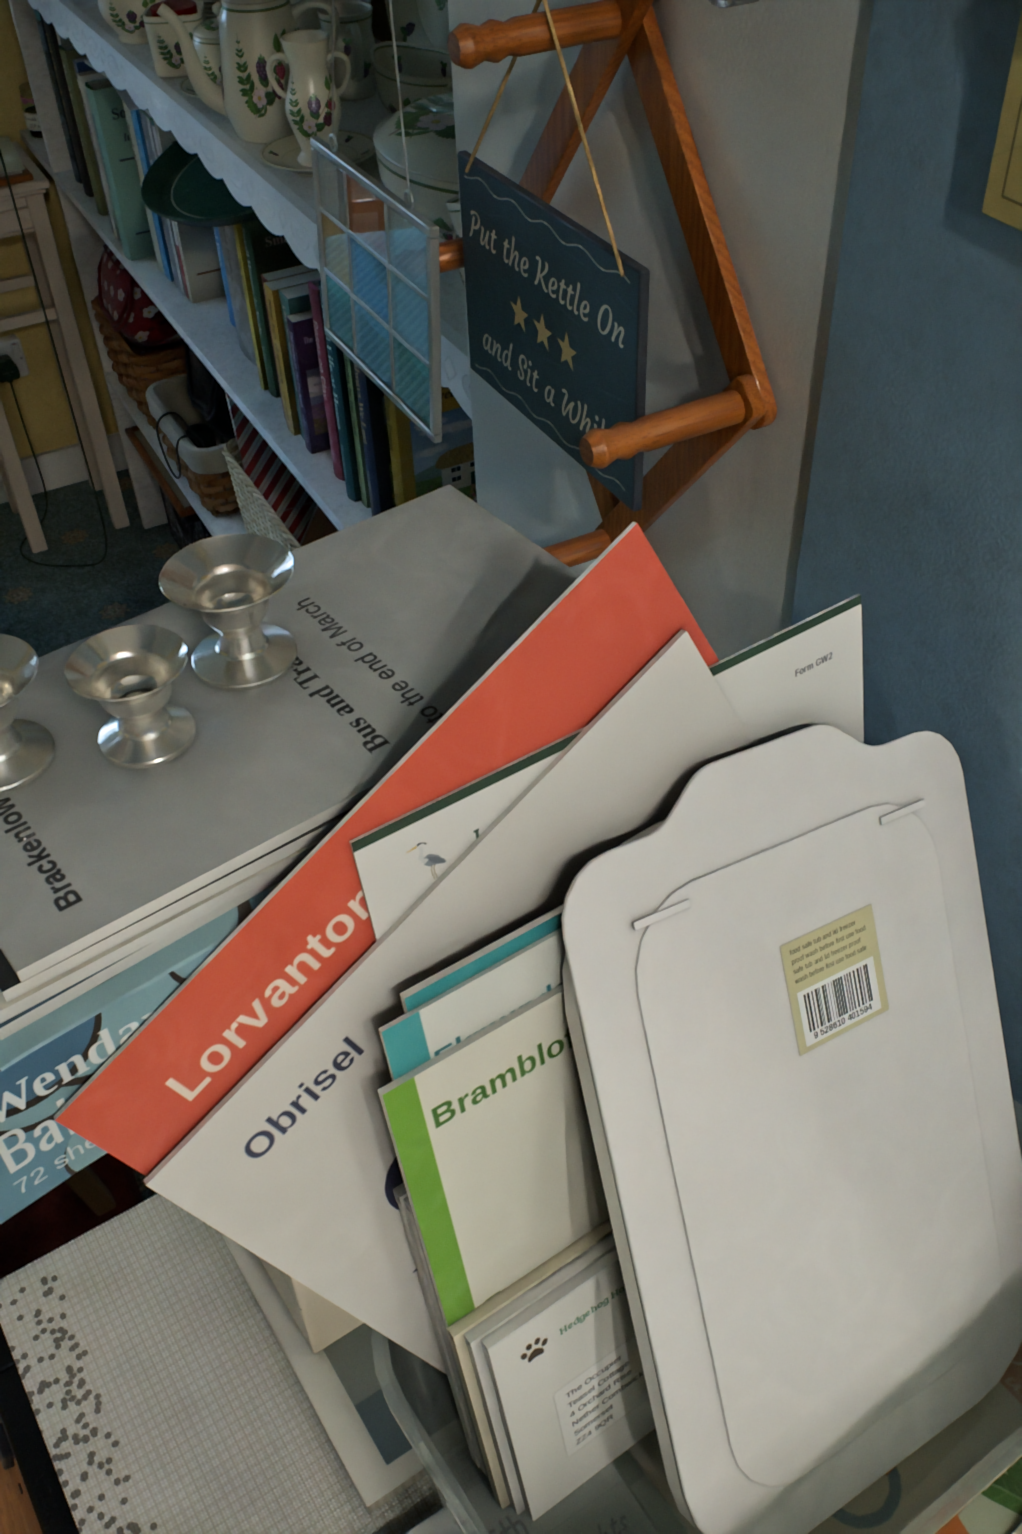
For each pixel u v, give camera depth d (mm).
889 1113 511
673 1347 464
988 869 567
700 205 575
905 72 457
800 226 539
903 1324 522
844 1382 507
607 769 445
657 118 581
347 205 708
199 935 397
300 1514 549
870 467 546
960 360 481
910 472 525
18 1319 613
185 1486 558
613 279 574
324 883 403
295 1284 545
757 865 470
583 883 433
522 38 552
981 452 487
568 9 559
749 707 475
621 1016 444
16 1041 371
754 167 552
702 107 569
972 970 533
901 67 458
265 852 402
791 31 505
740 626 687
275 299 1660
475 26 545
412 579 495
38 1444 597
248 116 1422
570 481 805
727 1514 481
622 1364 522
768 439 609
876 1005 504
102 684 423
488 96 732
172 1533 545
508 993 437
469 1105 442
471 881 430
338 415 1588
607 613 425
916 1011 516
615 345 592
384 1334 489
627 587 425
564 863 450
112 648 426
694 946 457
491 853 430
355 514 1639
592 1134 453
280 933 401
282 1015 413
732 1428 479
